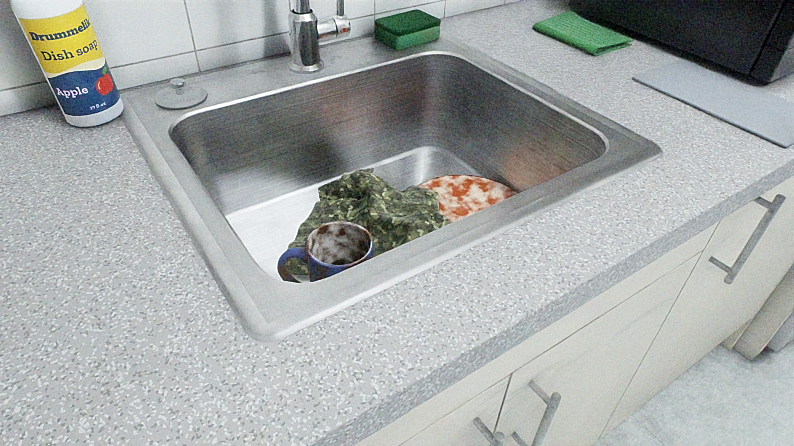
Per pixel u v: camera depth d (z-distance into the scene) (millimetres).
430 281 478
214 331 429
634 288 710
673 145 668
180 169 594
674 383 1464
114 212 538
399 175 896
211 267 479
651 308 815
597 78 810
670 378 1255
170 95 708
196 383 393
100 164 601
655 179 610
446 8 978
